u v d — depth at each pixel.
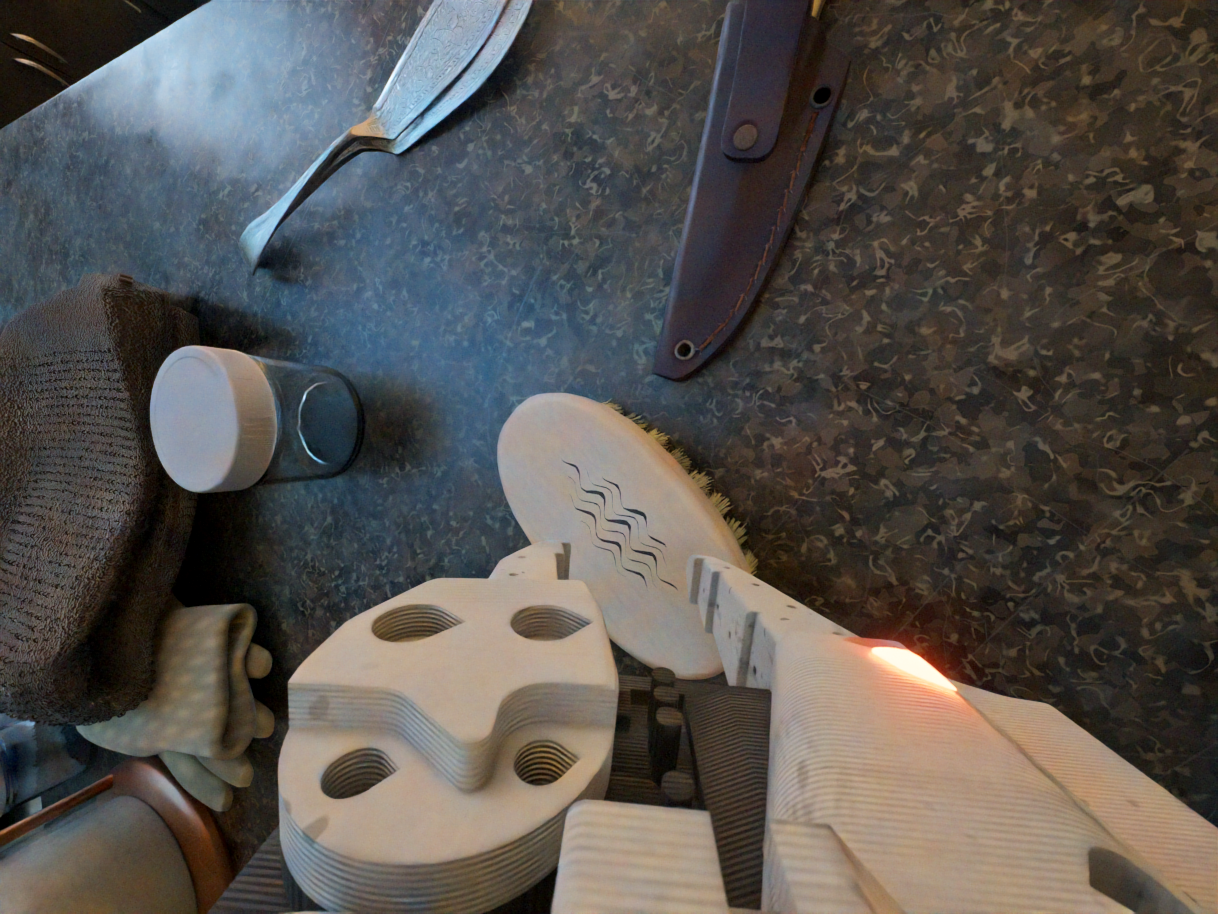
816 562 0.141
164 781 0.270
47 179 0.292
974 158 0.121
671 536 0.121
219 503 0.248
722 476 0.150
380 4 0.188
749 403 0.145
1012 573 0.123
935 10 0.122
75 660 0.198
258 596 0.240
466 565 0.190
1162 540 0.112
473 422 0.184
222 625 0.219
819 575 0.141
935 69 0.123
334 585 0.219
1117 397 0.114
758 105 0.122
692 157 0.147
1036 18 0.115
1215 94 0.104
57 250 0.293
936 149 0.124
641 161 0.153
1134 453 0.113
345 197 0.202
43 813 0.260
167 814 0.265
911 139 0.126
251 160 0.222
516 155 0.170
